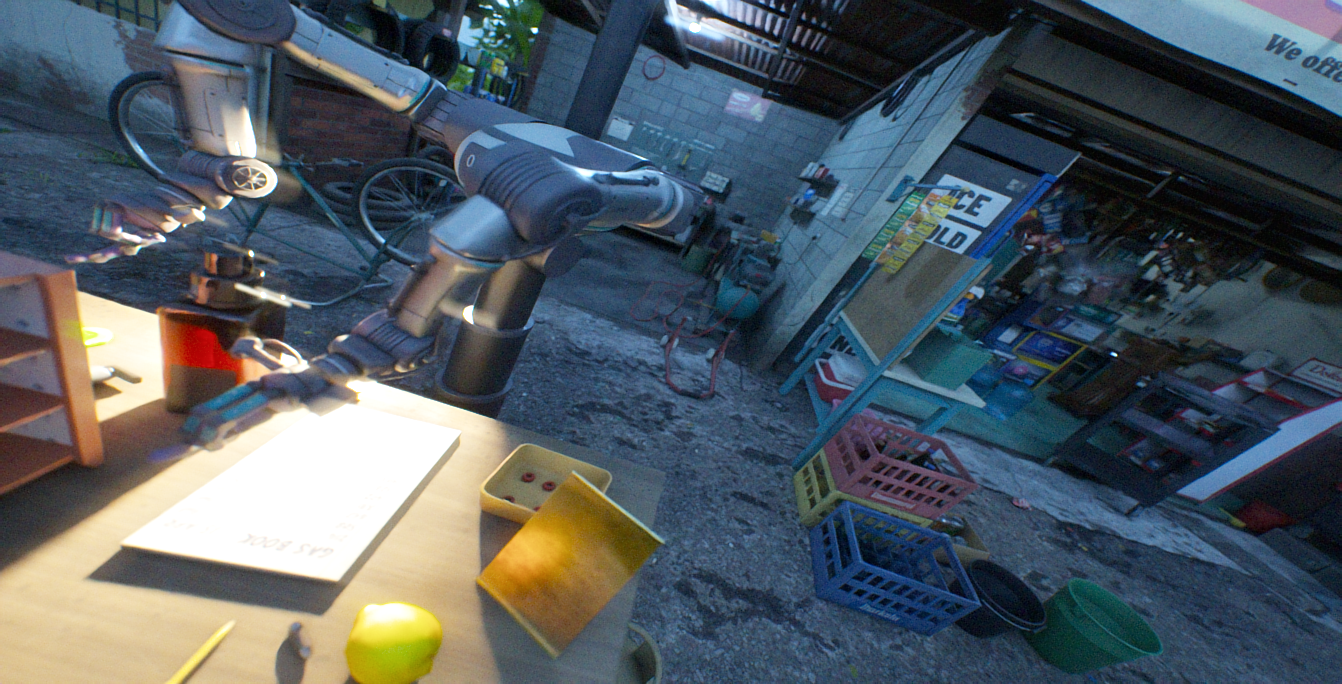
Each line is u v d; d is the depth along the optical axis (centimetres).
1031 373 476.2
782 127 526.4
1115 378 472.4
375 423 50.8
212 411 31.6
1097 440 429.3
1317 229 465.4
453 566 39.9
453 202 445.7
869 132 365.3
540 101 536.9
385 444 48.6
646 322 324.2
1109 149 455.2
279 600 33.4
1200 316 519.9
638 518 51.8
